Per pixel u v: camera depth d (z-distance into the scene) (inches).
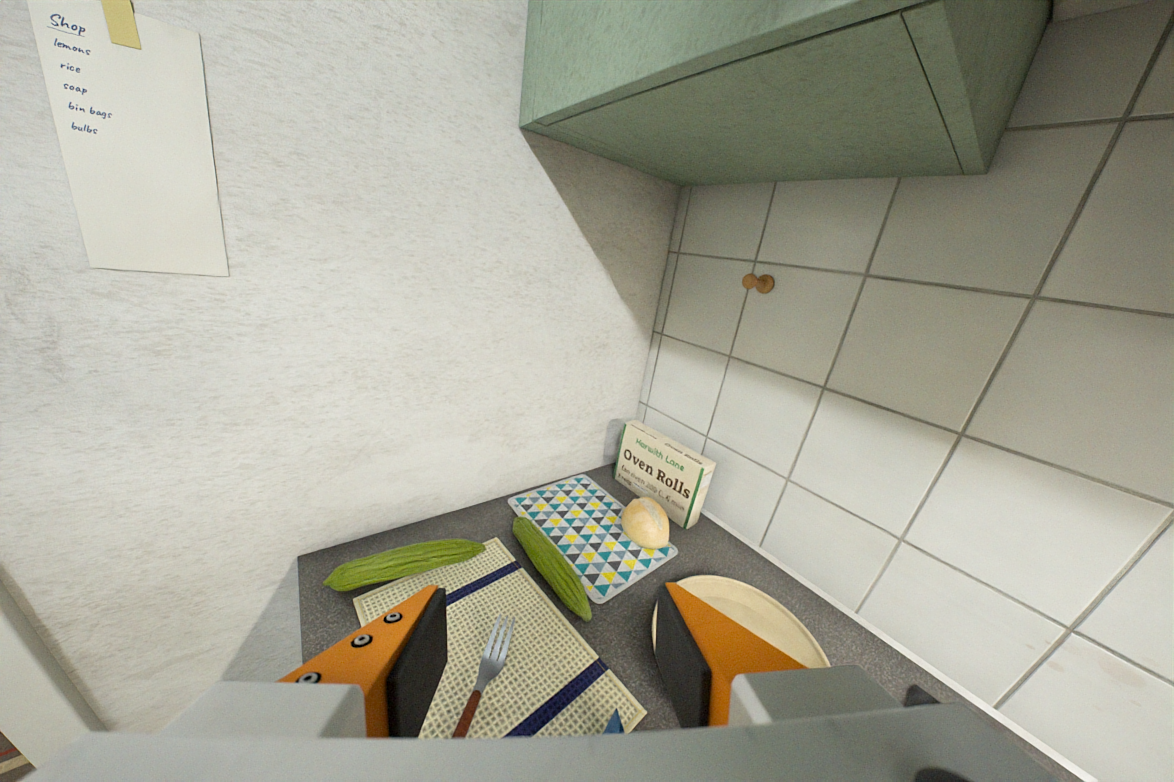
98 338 11.24
